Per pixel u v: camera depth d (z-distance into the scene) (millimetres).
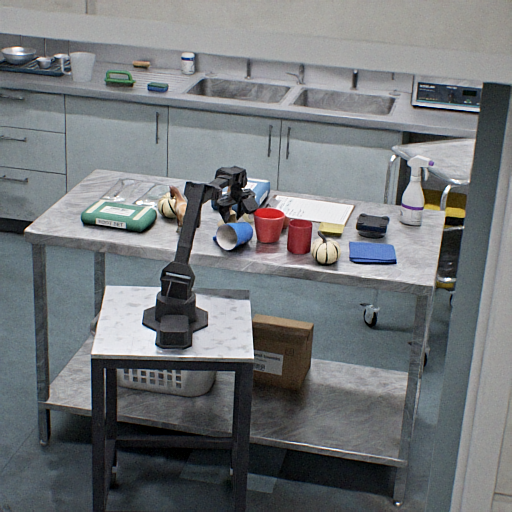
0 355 4668
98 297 4443
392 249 3640
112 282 5426
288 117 5285
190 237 3289
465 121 5254
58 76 5650
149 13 1107
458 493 1391
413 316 5242
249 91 5782
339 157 5353
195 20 1099
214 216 3878
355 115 5251
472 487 1235
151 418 3889
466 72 1060
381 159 5310
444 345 4973
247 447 3254
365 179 5366
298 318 5155
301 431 3861
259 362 4128
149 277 5505
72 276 5468
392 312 5271
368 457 3746
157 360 3128
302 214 3932
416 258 3612
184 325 3187
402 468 3736
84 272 5521
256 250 3604
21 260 5620
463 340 1395
